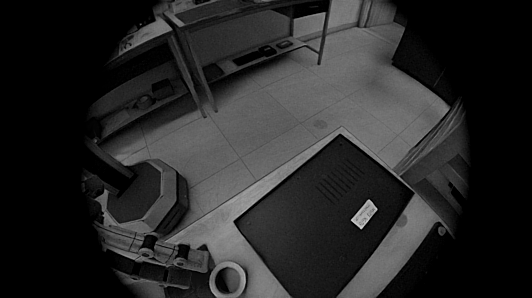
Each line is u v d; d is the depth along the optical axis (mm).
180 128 1479
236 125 1480
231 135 1425
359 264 265
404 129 1439
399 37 2461
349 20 2395
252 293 249
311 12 1356
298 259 273
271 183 343
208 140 1404
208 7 1049
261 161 1293
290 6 1257
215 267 252
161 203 891
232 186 1196
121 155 1347
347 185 336
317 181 342
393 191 328
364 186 335
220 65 1689
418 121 1488
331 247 281
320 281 255
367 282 252
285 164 365
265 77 1823
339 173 350
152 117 1564
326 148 382
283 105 1598
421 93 1703
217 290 235
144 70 962
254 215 311
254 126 1471
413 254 263
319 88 1717
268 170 1254
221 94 1695
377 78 1816
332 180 343
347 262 268
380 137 1393
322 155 373
